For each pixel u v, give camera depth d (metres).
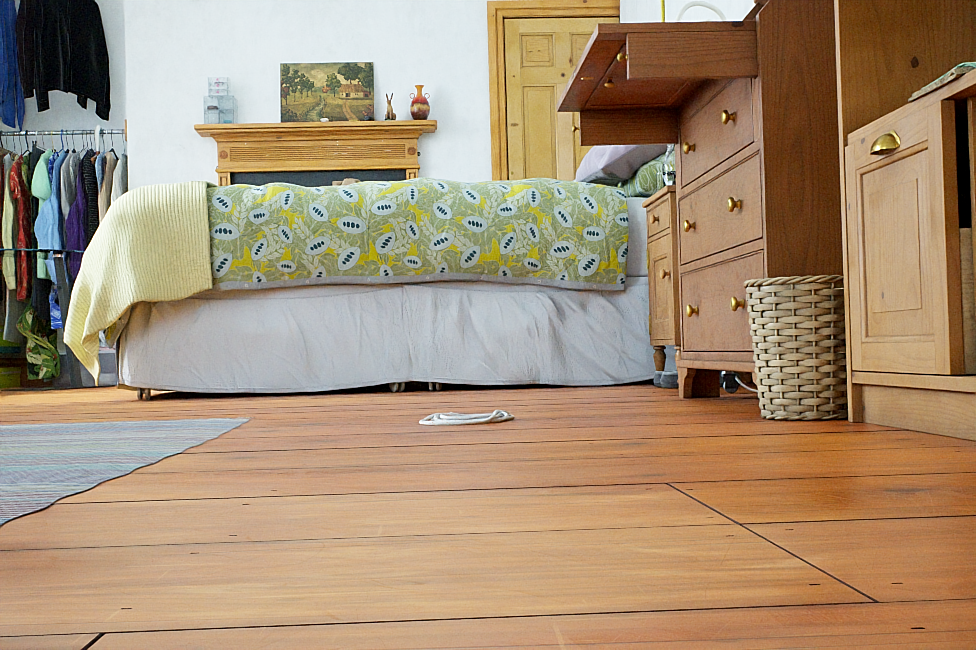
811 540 0.827
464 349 4.044
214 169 6.572
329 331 4.036
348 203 4.013
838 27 1.976
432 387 4.074
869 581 0.682
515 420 2.290
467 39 6.655
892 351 1.788
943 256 1.602
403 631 0.591
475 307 4.056
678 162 3.015
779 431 1.821
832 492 1.081
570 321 4.083
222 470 1.455
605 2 6.676
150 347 3.981
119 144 6.885
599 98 2.866
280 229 3.987
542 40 6.680
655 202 3.811
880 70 1.976
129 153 6.550
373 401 3.357
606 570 0.736
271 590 0.703
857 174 1.919
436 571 0.749
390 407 2.973
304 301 4.040
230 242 3.949
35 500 1.170
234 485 1.281
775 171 2.256
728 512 0.972
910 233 1.715
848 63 1.974
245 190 4.068
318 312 4.043
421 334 4.050
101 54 6.773
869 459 1.365
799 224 2.256
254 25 6.598
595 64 2.518
